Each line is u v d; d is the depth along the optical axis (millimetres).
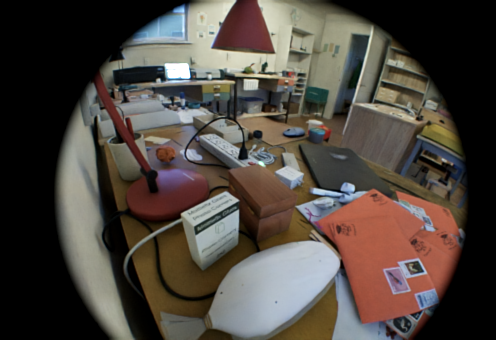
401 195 500
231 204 247
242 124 876
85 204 267
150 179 334
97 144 746
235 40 320
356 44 4223
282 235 343
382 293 242
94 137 697
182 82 2061
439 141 1290
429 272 253
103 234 292
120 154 383
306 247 269
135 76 1862
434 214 439
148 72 1931
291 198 299
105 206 450
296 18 3202
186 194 373
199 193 383
